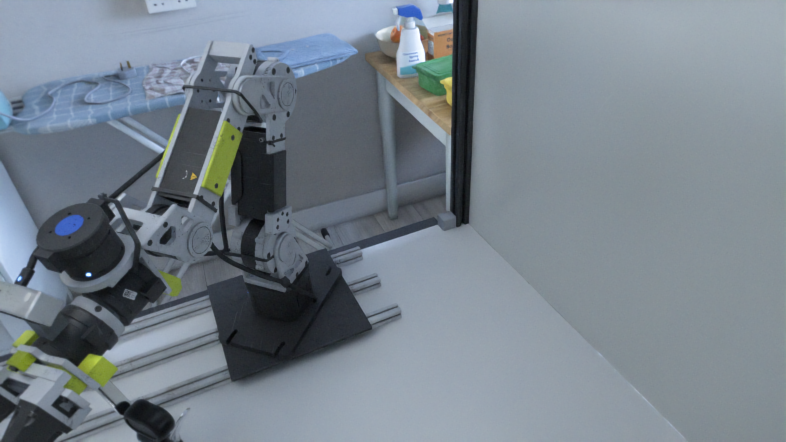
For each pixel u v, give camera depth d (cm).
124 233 60.8
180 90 153.1
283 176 77.1
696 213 59.5
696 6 52.6
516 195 92.2
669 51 56.8
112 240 52.1
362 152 229.3
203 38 181.8
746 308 57.1
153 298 57.0
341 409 77.7
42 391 44.4
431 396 78.6
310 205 233.7
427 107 161.8
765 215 52.2
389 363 83.9
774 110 48.6
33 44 164.6
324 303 91.6
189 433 75.9
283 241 79.4
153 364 85.4
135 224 57.8
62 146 183.1
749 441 61.7
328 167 227.0
